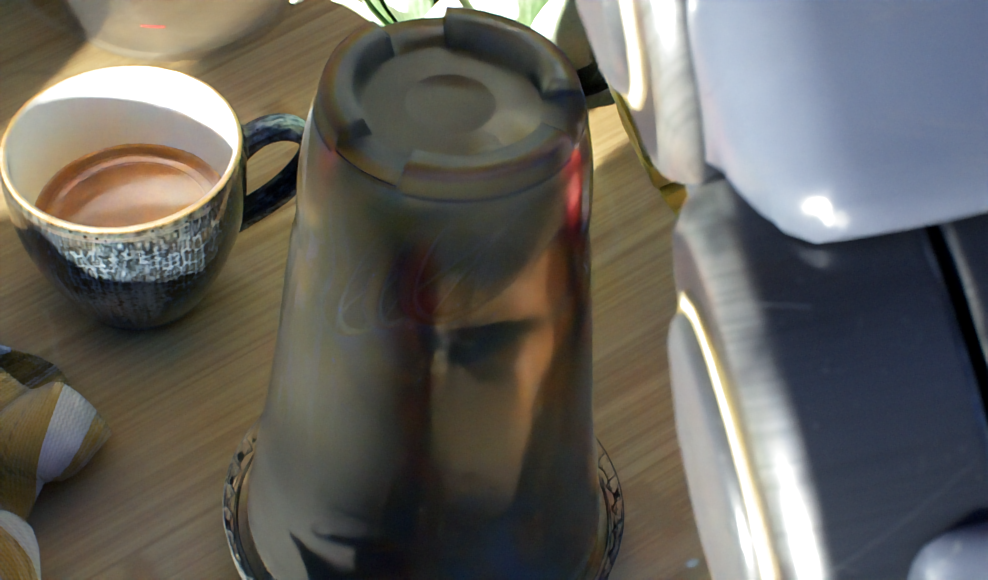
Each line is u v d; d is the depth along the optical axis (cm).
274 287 76.3
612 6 24.1
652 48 23.5
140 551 70.1
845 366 21.2
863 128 21.7
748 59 22.2
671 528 70.4
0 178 72.0
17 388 71.7
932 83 21.8
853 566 21.0
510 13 70.6
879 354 21.2
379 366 61.0
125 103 75.4
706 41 22.6
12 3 84.7
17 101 81.6
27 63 82.8
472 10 61.5
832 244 21.8
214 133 74.8
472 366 60.8
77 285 72.3
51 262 71.9
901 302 21.4
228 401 73.5
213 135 74.9
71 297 73.3
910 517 21.0
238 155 72.2
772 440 21.1
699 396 22.4
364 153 58.4
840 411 21.0
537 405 62.6
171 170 75.6
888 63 21.8
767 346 21.3
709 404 22.3
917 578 20.9
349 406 62.2
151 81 74.8
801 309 21.4
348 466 63.3
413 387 61.1
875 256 21.7
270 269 76.8
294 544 66.0
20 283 76.5
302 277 61.6
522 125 59.5
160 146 76.1
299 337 62.5
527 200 58.4
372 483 63.3
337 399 62.3
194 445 72.4
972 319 21.3
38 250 71.9
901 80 21.8
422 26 61.6
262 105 81.4
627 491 71.3
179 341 75.0
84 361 74.5
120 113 75.6
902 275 21.5
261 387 73.8
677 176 25.1
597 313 75.6
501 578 65.5
